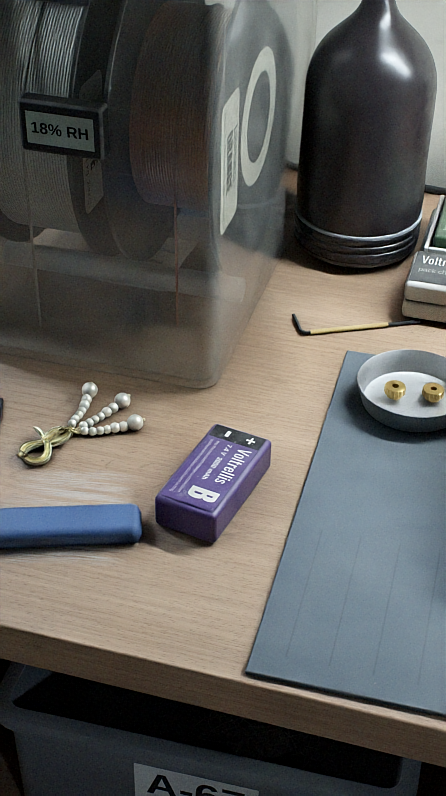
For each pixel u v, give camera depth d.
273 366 0.755
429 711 0.540
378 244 0.825
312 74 0.786
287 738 0.975
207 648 0.570
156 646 0.571
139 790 0.871
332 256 0.836
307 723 0.558
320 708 0.549
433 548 0.623
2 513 0.626
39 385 0.736
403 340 0.780
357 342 0.777
